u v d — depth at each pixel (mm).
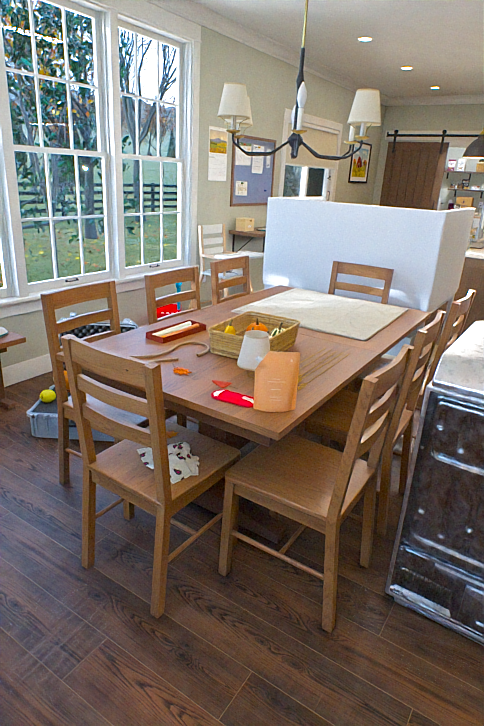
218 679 1520
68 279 3731
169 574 1905
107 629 1665
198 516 2233
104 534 2093
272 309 2729
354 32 4535
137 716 1406
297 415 1558
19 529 2095
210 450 1910
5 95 2954
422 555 1709
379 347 2236
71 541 2044
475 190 9830
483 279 4332
